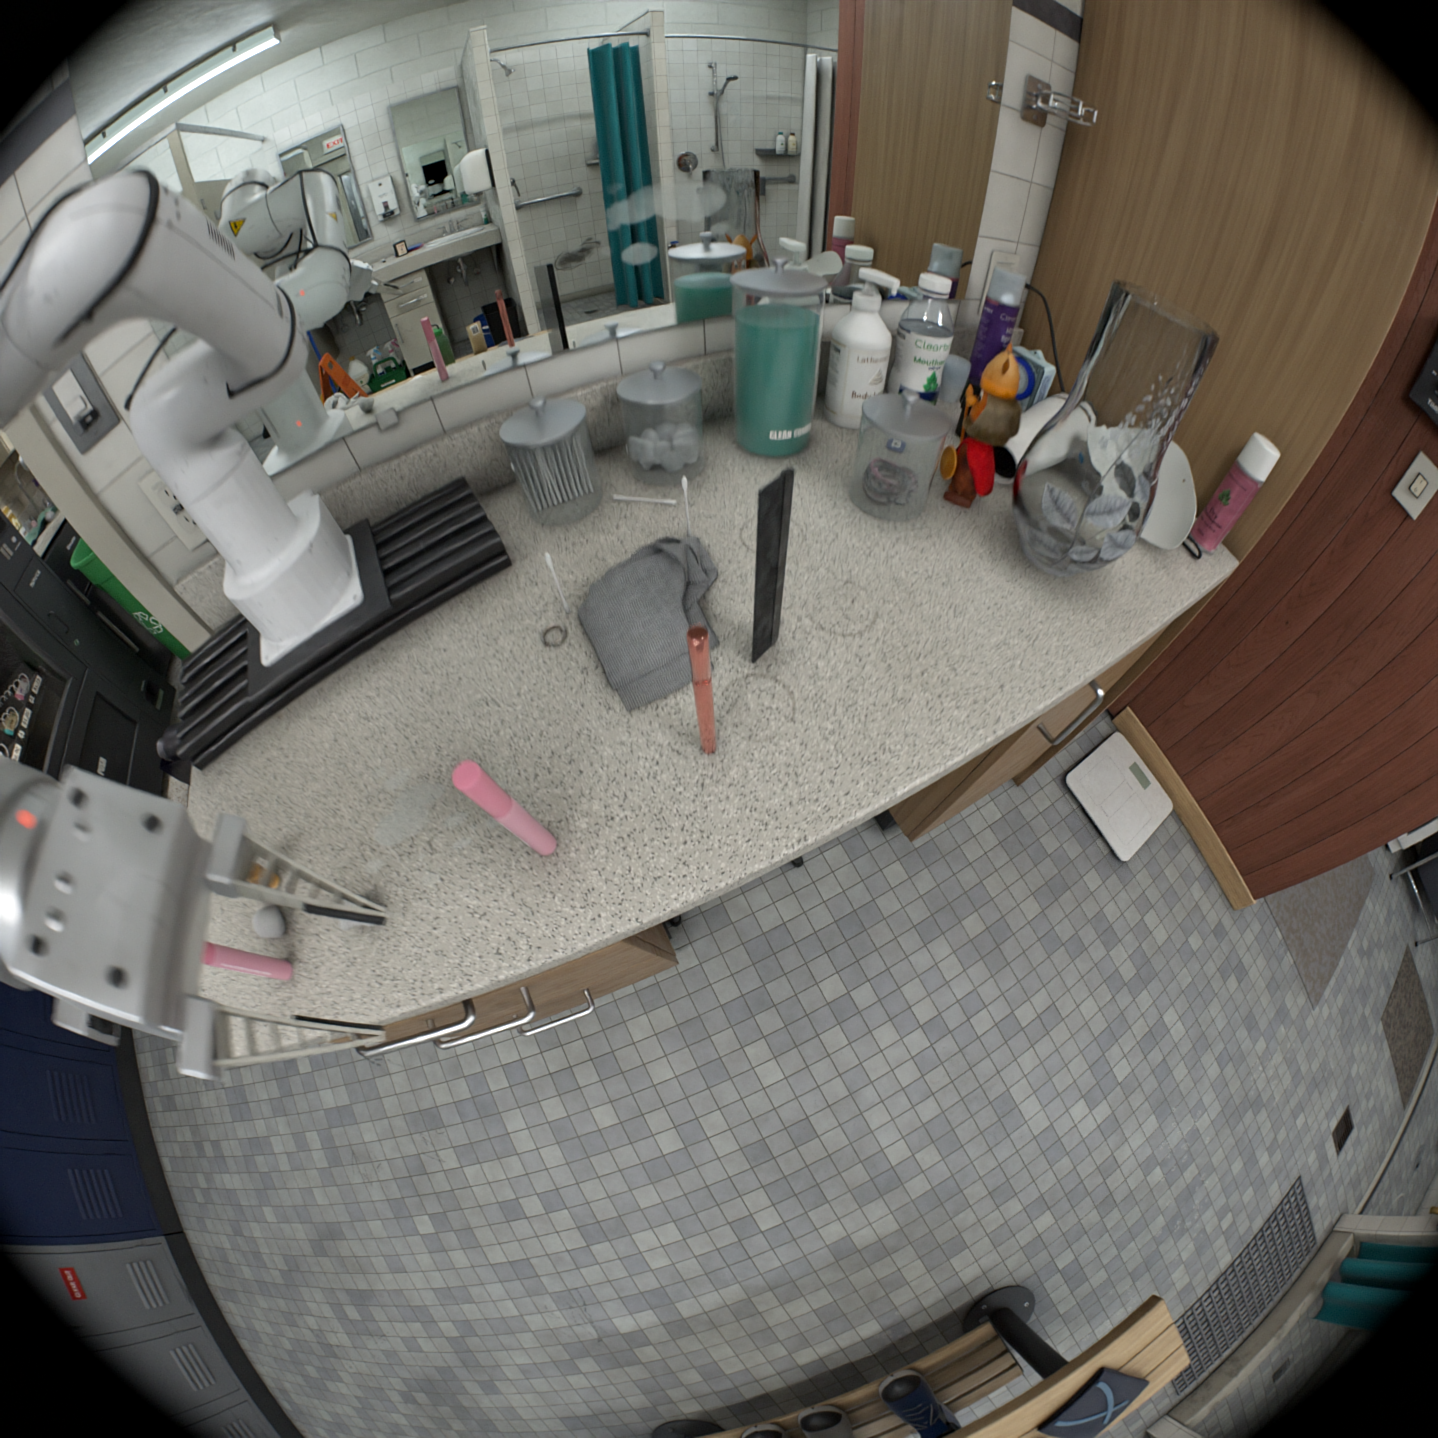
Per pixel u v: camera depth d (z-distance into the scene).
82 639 0.912
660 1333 0.574
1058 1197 0.690
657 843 0.356
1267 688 0.814
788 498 0.313
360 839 0.353
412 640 0.458
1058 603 0.468
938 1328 0.536
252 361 0.206
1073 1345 0.405
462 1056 0.930
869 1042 0.957
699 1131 0.864
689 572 0.459
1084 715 0.558
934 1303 0.582
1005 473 0.563
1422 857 0.758
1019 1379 0.376
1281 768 0.810
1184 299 0.413
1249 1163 0.571
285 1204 0.619
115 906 0.074
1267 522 0.456
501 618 0.467
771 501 0.300
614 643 0.422
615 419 0.581
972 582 0.482
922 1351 0.499
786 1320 0.594
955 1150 0.802
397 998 0.291
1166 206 0.342
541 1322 0.567
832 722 0.404
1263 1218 0.432
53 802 0.071
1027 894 1.106
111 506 0.300
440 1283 0.591
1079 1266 0.561
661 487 0.563
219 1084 0.767
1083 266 0.525
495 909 0.330
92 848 0.075
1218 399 0.449
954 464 0.497
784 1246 0.708
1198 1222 0.524
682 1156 0.833
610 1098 0.901
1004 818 1.213
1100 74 0.257
